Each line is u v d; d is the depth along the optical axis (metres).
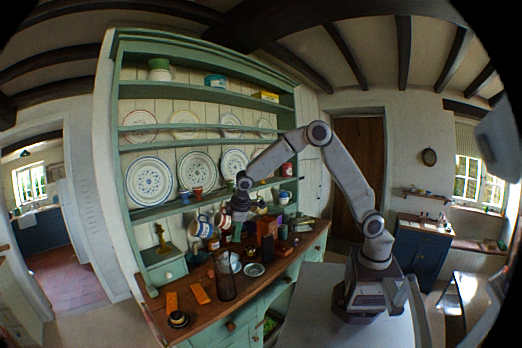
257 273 0.737
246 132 1.130
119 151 0.496
